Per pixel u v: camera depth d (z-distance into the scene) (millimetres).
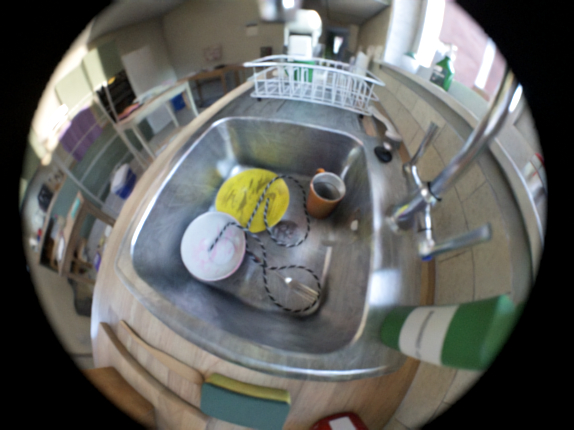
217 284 289
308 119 330
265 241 346
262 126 337
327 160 372
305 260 324
